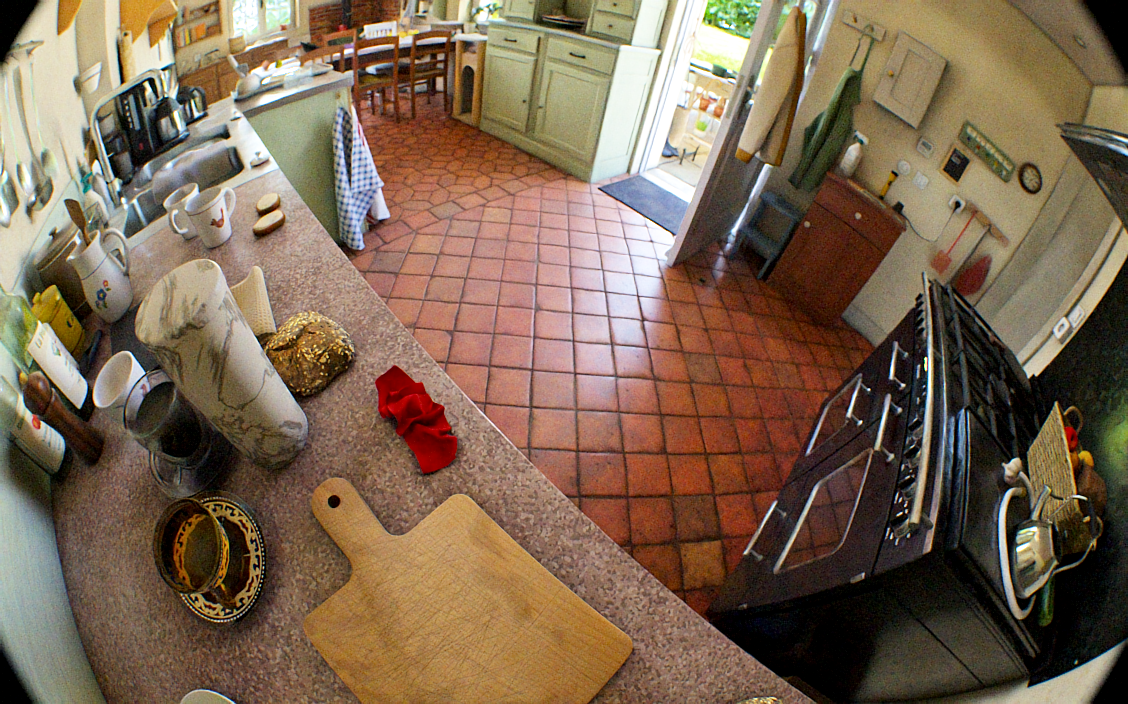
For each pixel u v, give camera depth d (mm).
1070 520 210
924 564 348
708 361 1708
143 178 723
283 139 1229
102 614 135
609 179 2693
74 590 123
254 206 586
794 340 1920
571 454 1333
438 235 1980
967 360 601
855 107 1446
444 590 274
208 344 195
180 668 157
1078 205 548
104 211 493
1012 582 243
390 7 3413
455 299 1701
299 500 308
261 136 1137
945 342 665
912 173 1395
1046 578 180
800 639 649
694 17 1931
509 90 2553
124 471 252
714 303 1975
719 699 247
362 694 202
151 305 172
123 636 138
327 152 1443
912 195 1458
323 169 1486
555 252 2019
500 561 298
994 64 630
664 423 1469
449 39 2689
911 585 375
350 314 458
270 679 194
